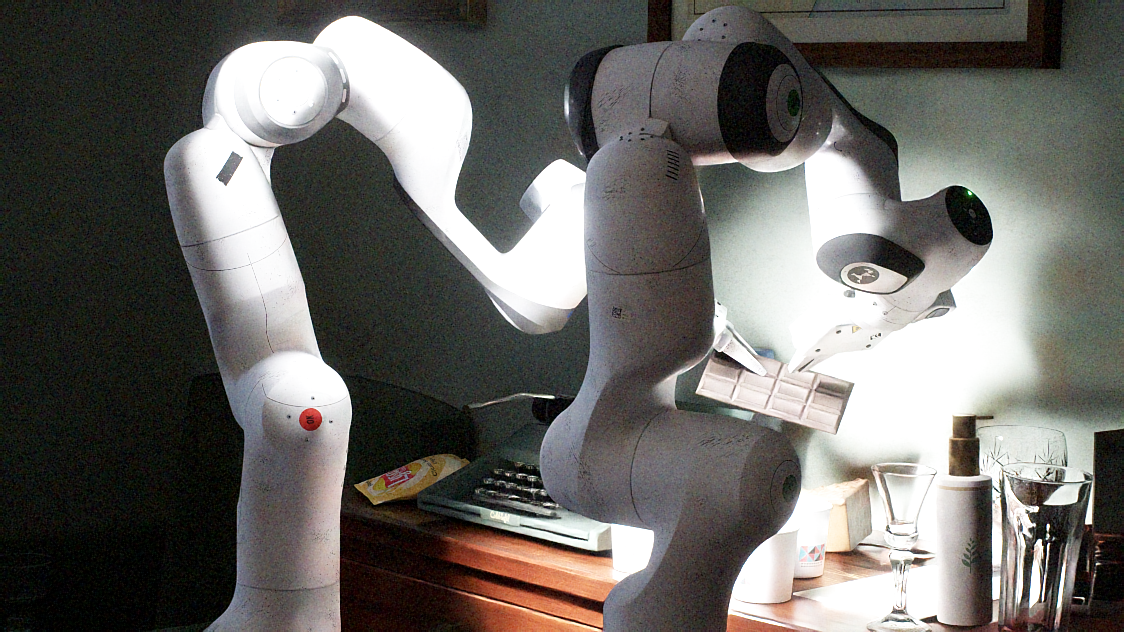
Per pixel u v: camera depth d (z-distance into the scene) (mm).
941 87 2557
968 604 2171
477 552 2527
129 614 3505
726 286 2827
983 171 2520
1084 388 2437
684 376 2893
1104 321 2413
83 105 3573
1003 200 2502
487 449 3197
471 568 2542
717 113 1867
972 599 2170
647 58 1912
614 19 2949
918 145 2586
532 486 2655
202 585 3426
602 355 1897
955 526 2168
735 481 1853
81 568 3437
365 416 3200
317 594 2321
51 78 3529
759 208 2777
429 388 3287
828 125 2076
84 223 3594
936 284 2272
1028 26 2434
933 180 2573
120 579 3487
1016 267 2494
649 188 1841
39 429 3571
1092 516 2346
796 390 2532
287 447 2227
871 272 2231
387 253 3342
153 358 3707
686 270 1861
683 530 1883
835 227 2222
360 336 3404
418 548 2607
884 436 2651
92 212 3602
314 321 3490
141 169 3658
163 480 3742
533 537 2580
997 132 2502
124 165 3635
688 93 1877
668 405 1962
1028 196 2477
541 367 3099
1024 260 2486
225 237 2250
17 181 3505
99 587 3462
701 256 1873
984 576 2173
